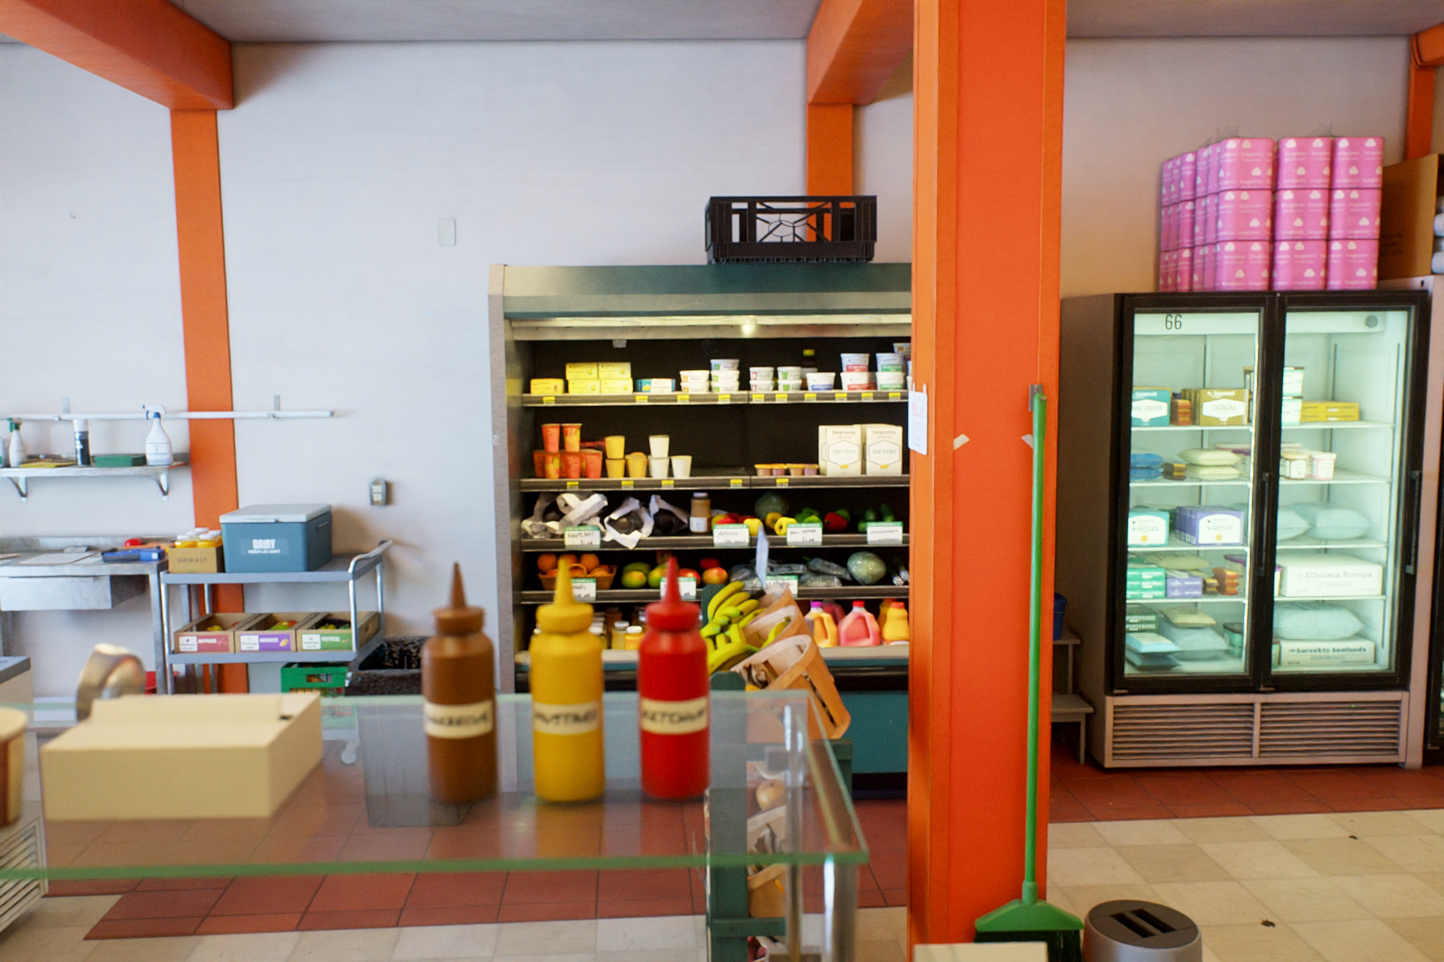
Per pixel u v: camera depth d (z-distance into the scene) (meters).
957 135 2.668
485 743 1.011
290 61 5.364
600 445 5.089
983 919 2.827
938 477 2.751
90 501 5.567
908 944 3.143
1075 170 5.493
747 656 3.076
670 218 5.478
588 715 1.006
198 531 5.281
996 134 2.669
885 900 3.943
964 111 2.662
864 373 4.938
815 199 4.342
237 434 5.547
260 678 5.679
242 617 5.553
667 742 1.004
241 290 5.473
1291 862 4.215
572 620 0.999
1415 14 5.098
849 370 4.944
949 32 2.639
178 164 5.395
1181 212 5.208
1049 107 2.662
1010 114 2.665
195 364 5.498
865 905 3.910
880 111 5.444
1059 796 4.822
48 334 5.477
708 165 5.455
